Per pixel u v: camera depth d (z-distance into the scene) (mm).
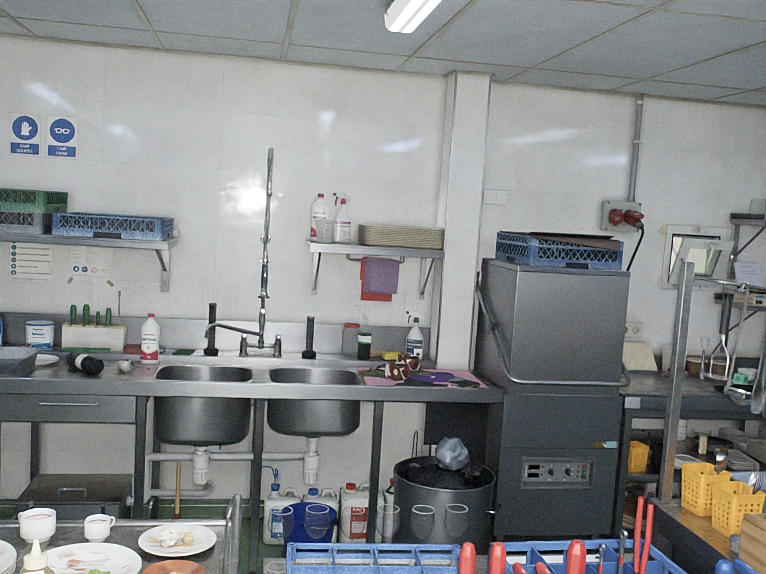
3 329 4038
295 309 4305
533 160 4443
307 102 4197
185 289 4195
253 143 4173
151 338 3918
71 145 4020
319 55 3948
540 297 3763
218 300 4230
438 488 3529
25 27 3714
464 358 4290
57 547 1906
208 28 3486
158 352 3947
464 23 3102
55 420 3449
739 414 4033
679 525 2318
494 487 3865
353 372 4065
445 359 4272
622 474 3953
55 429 4159
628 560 2452
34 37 3922
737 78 3861
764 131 4663
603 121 4488
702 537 2214
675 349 2420
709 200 4651
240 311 4256
